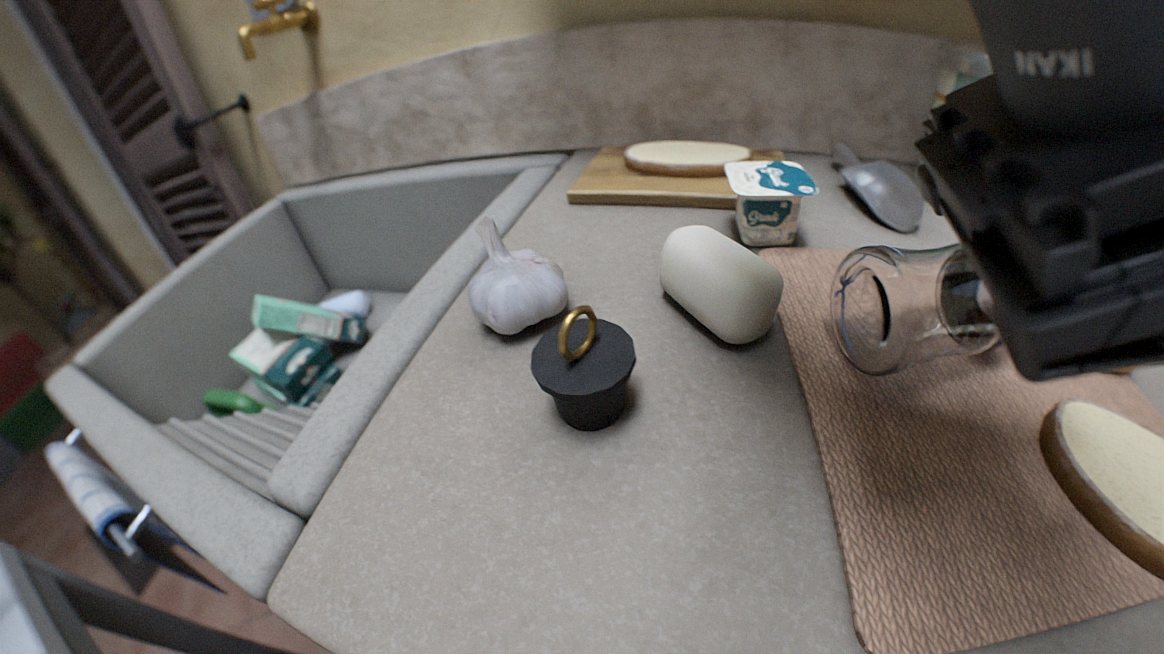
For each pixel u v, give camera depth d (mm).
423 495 171
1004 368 171
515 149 541
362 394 225
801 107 412
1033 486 122
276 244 636
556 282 234
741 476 163
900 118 380
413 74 488
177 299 458
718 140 468
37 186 907
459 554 149
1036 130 54
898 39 325
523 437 192
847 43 347
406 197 578
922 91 351
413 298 296
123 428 218
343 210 625
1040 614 86
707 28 381
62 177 941
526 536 154
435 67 476
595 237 330
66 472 236
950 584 106
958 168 72
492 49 448
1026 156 52
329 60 508
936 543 119
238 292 567
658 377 211
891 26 332
